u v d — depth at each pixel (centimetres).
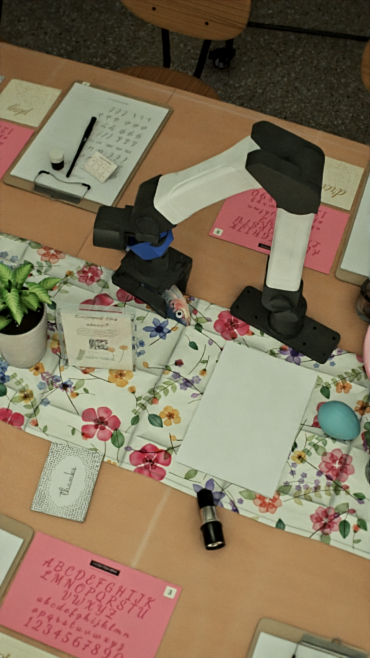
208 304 158.5
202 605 128.1
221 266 163.7
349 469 141.5
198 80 236.0
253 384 149.0
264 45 319.0
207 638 125.2
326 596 129.5
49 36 317.3
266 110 298.5
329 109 300.5
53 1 330.0
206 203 129.4
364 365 146.2
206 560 132.1
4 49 197.0
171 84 234.6
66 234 166.4
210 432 143.6
